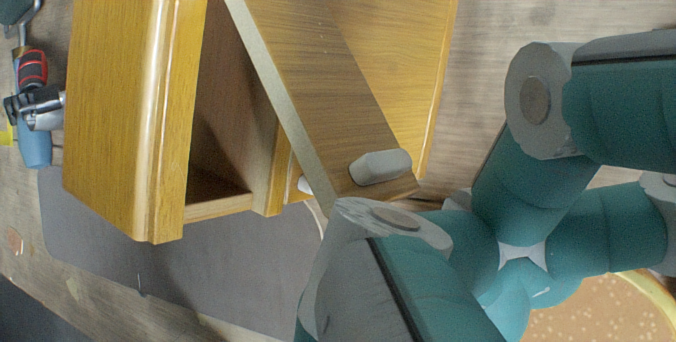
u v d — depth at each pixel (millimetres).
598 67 68
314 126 125
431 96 241
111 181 151
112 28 144
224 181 189
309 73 133
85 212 457
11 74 547
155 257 396
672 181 97
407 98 226
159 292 399
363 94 145
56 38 468
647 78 59
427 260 65
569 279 106
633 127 62
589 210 101
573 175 84
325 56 142
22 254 578
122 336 449
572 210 102
